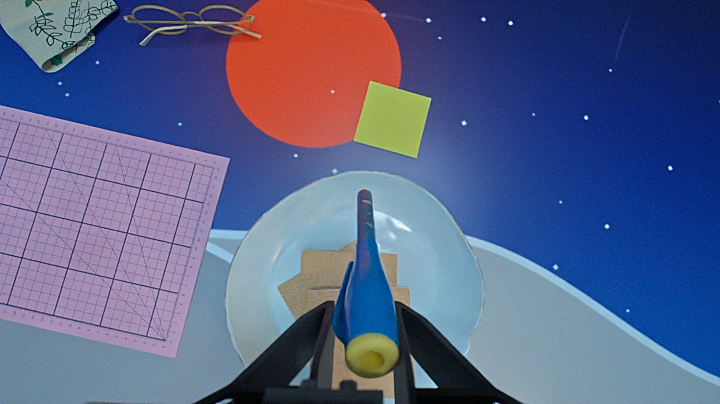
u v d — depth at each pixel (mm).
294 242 338
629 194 376
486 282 354
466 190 363
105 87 347
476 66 379
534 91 381
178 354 325
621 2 402
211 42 360
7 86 340
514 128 374
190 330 328
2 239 321
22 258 321
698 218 379
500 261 357
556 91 383
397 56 373
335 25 372
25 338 316
